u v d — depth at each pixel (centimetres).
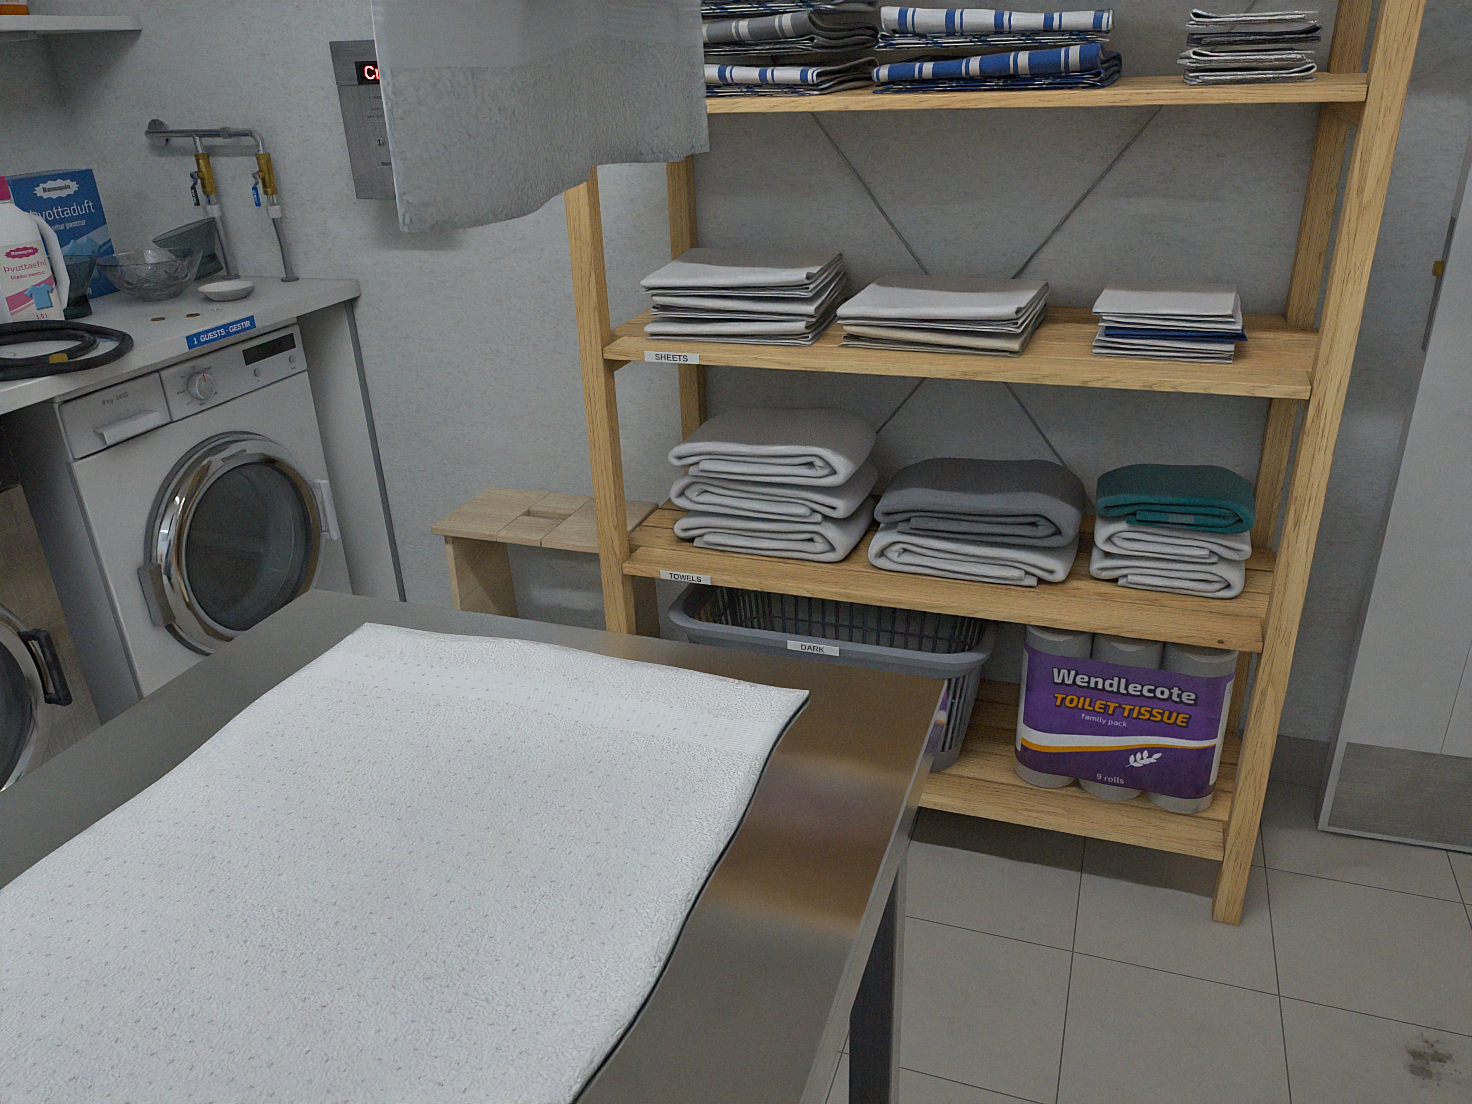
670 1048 55.1
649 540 201.2
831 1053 57.4
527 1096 52.2
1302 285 174.7
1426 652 181.3
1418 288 173.7
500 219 39.5
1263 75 138.9
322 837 70.4
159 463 205.5
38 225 196.2
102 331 193.5
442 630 95.9
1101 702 181.9
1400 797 192.8
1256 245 178.8
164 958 61.4
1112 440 199.3
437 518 258.7
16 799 75.9
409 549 265.5
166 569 205.0
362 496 260.3
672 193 202.7
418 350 241.2
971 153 187.4
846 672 87.1
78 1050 55.8
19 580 181.6
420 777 75.9
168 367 205.1
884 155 192.2
